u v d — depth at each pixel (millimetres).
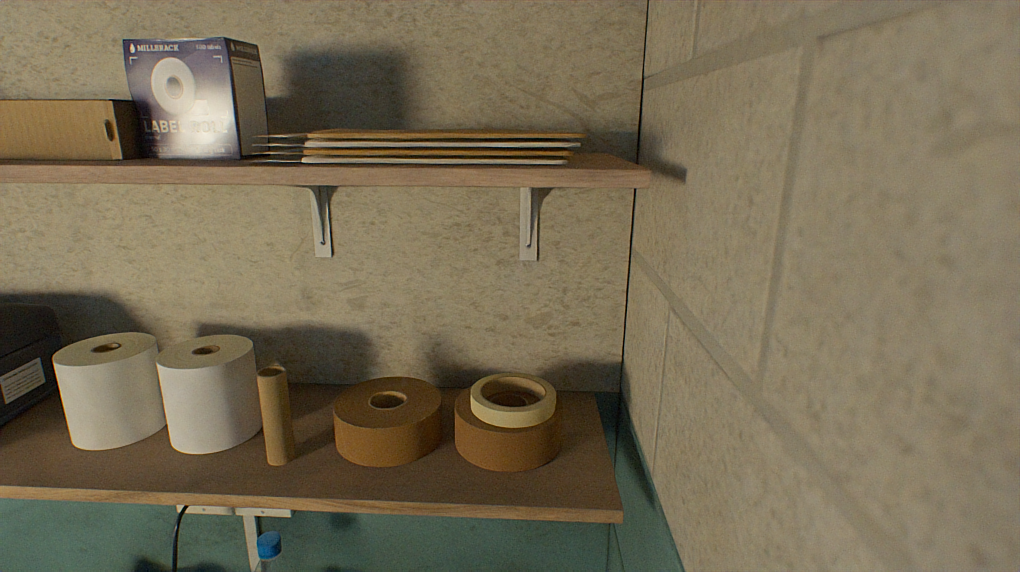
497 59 652
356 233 720
